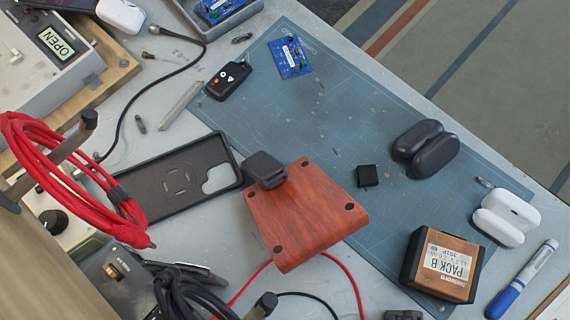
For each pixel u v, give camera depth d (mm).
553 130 1520
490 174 550
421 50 1649
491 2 1725
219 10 636
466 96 1574
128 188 551
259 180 469
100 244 514
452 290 457
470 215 531
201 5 640
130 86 609
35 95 535
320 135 574
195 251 524
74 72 557
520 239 496
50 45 560
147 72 617
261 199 482
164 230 534
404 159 559
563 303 491
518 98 1568
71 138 222
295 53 614
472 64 1623
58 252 222
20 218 216
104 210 220
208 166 559
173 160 563
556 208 535
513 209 493
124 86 609
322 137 573
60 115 574
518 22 1687
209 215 540
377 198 541
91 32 622
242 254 522
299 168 503
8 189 215
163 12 655
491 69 1613
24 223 215
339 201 432
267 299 185
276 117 585
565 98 1564
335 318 491
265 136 575
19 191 216
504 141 1508
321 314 495
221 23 614
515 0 1726
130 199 304
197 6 639
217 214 540
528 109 1551
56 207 493
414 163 529
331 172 555
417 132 547
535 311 490
